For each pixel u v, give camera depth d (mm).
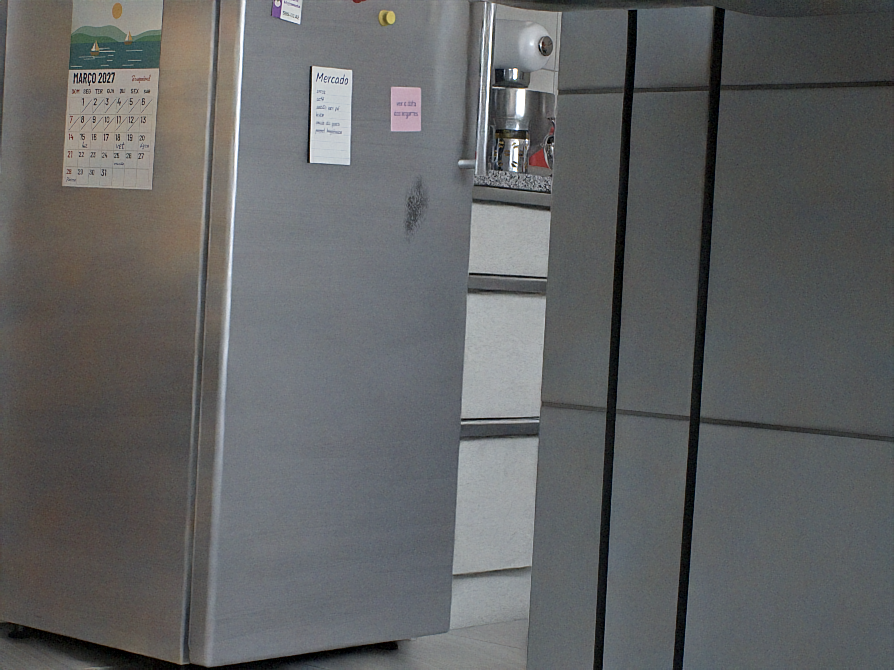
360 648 3736
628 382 1277
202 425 3284
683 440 1249
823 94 1188
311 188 3382
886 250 1159
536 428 4001
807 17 1196
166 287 3348
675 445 1253
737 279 1225
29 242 3593
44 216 3566
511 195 3904
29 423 3584
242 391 3290
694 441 1195
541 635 1319
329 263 3424
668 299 1258
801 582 1191
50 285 3552
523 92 4231
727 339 1229
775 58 1210
